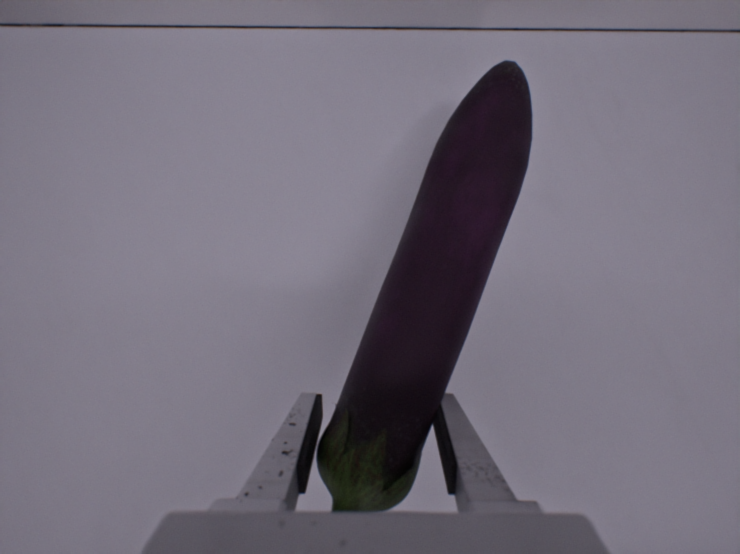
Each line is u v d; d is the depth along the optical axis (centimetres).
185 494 23.2
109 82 24.7
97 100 24.6
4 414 22.8
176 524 5.7
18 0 22.6
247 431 23.7
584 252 26.2
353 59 26.0
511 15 25.7
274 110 25.4
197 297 24.1
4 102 24.2
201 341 23.9
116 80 24.8
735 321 26.7
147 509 23.0
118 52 24.9
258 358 24.1
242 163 25.0
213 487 23.4
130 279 23.9
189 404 23.6
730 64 28.1
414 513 6.0
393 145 25.8
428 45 26.5
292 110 25.5
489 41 26.9
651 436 25.6
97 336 23.5
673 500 25.4
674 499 25.4
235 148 25.0
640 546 25.0
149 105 24.8
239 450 23.6
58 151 24.2
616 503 25.1
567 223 26.3
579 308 25.9
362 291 24.9
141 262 24.0
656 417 25.7
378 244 25.2
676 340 26.2
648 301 26.3
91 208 24.1
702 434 25.9
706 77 27.9
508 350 25.3
